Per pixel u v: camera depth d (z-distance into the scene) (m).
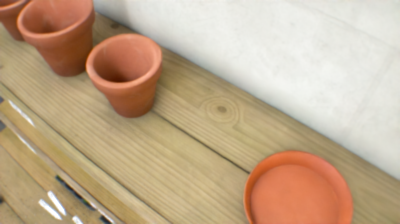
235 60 0.552
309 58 0.452
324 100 0.485
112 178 0.482
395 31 0.344
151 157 0.507
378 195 0.467
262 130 0.536
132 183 0.482
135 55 0.534
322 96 0.482
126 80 0.566
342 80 0.440
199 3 0.514
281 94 0.536
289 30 0.442
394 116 0.419
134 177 0.488
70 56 0.551
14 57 0.636
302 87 0.497
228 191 0.476
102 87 0.463
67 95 0.577
